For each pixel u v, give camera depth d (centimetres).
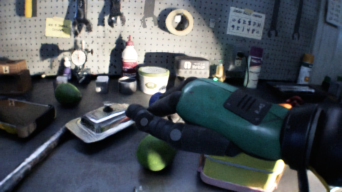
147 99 69.3
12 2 64.6
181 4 80.7
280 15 91.2
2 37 68.6
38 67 77.5
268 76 103.1
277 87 91.8
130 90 71.7
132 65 78.7
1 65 56.9
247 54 95.6
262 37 93.8
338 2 98.6
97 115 44.8
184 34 80.0
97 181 32.4
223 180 32.9
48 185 29.2
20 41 71.5
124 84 70.3
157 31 83.1
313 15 94.9
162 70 76.3
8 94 60.2
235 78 105.6
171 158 35.7
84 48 75.7
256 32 92.0
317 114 14.4
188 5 81.4
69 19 73.5
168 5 79.9
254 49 86.5
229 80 104.8
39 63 77.0
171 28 78.3
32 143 38.9
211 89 20.3
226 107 18.5
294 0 89.4
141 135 48.0
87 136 40.8
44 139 41.1
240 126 17.3
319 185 33.2
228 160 30.9
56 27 73.3
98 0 73.3
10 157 33.2
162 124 21.7
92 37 78.4
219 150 18.4
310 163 14.3
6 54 71.7
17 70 59.5
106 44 80.7
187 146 19.9
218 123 18.1
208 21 85.7
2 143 36.5
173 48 87.3
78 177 32.4
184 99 20.3
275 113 17.2
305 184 13.1
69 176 32.2
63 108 56.7
